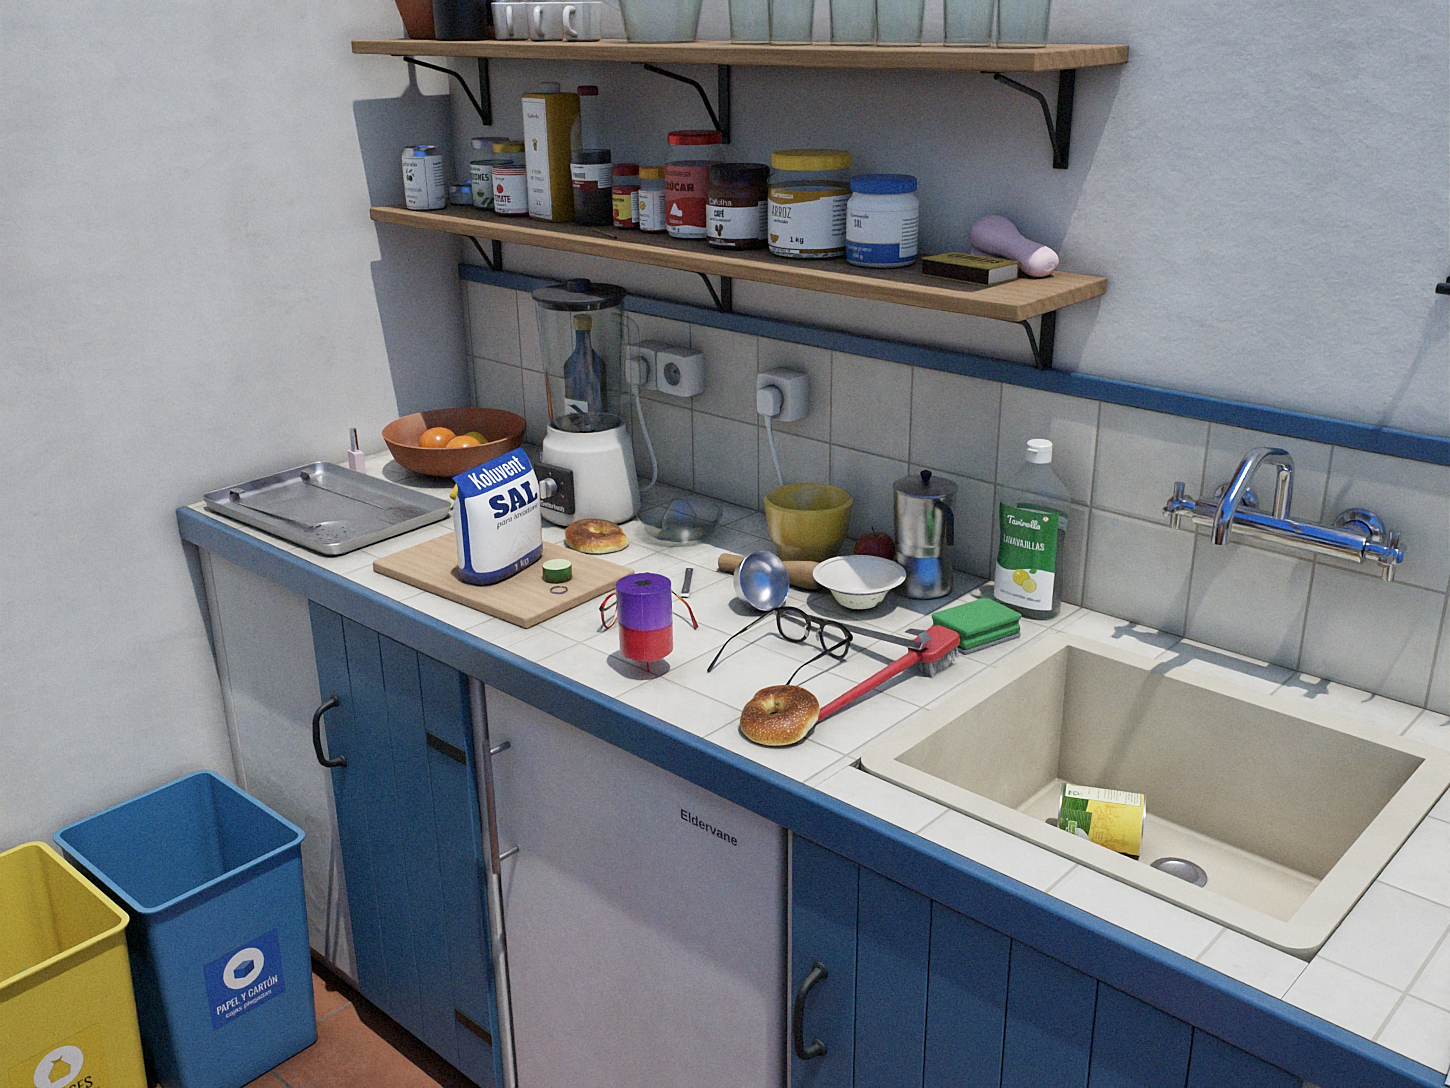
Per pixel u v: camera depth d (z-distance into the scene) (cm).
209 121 224.2
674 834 170.4
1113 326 178.9
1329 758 160.7
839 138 199.7
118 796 241.0
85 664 230.8
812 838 149.3
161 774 246.2
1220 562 176.8
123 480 227.9
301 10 231.3
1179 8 162.0
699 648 182.3
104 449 224.3
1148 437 178.7
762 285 217.6
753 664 177.8
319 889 246.3
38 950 232.2
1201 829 175.1
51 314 213.2
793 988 160.4
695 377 228.5
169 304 226.5
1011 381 189.8
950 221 191.1
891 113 192.6
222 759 254.7
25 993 198.4
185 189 223.9
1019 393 189.9
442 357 269.6
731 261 191.7
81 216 213.0
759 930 164.3
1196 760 172.7
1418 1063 110.9
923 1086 150.1
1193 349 172.5
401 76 248.2
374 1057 239.2
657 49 189.3
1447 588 158.9
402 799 212.1
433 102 254.4
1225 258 166.6
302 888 231.0
